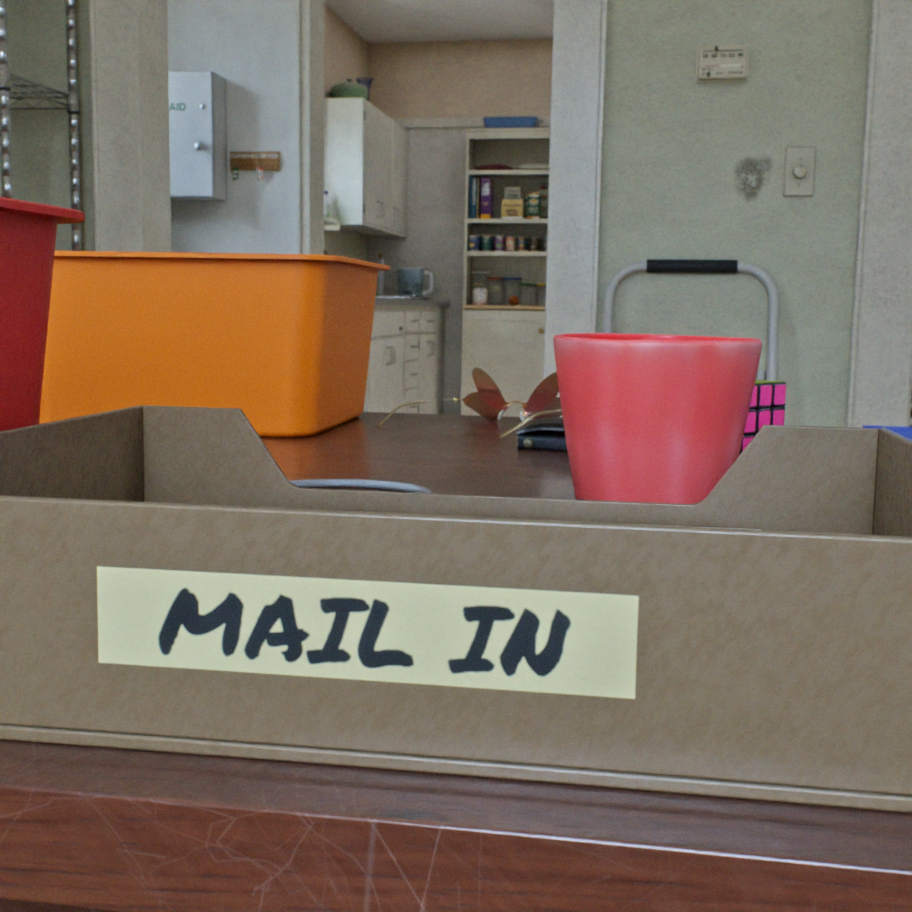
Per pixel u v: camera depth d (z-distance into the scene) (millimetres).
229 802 259
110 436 513
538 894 248
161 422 544
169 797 261
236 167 4521
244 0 4466
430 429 1055
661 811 258
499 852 248
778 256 2794
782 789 263
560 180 2842
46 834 267
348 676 276
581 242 2851
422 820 252
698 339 652
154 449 546
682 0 2764
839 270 2773
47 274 521
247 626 279
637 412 570
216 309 950
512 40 8229
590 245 2848
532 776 272
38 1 3042
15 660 290
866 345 2763
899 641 255
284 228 4544
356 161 7175
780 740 262
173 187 4447
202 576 279
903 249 2724
